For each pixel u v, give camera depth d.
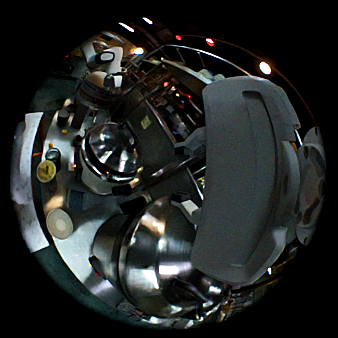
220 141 0.058
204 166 0.968
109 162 0.274
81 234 0.229
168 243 0.149
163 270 0.102
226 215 0.053
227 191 0.054
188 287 0.071
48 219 0.104
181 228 0.203
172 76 0.488
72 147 0.344
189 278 0.118
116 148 0.288
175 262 0.129
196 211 0.082
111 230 0.204
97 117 0.492
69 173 0.297
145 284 0.071
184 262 0.142
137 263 0.096
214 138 0.062
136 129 0.759
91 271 0.147
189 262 0.151
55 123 0.232
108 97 0.573
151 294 0.059
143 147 0.730
